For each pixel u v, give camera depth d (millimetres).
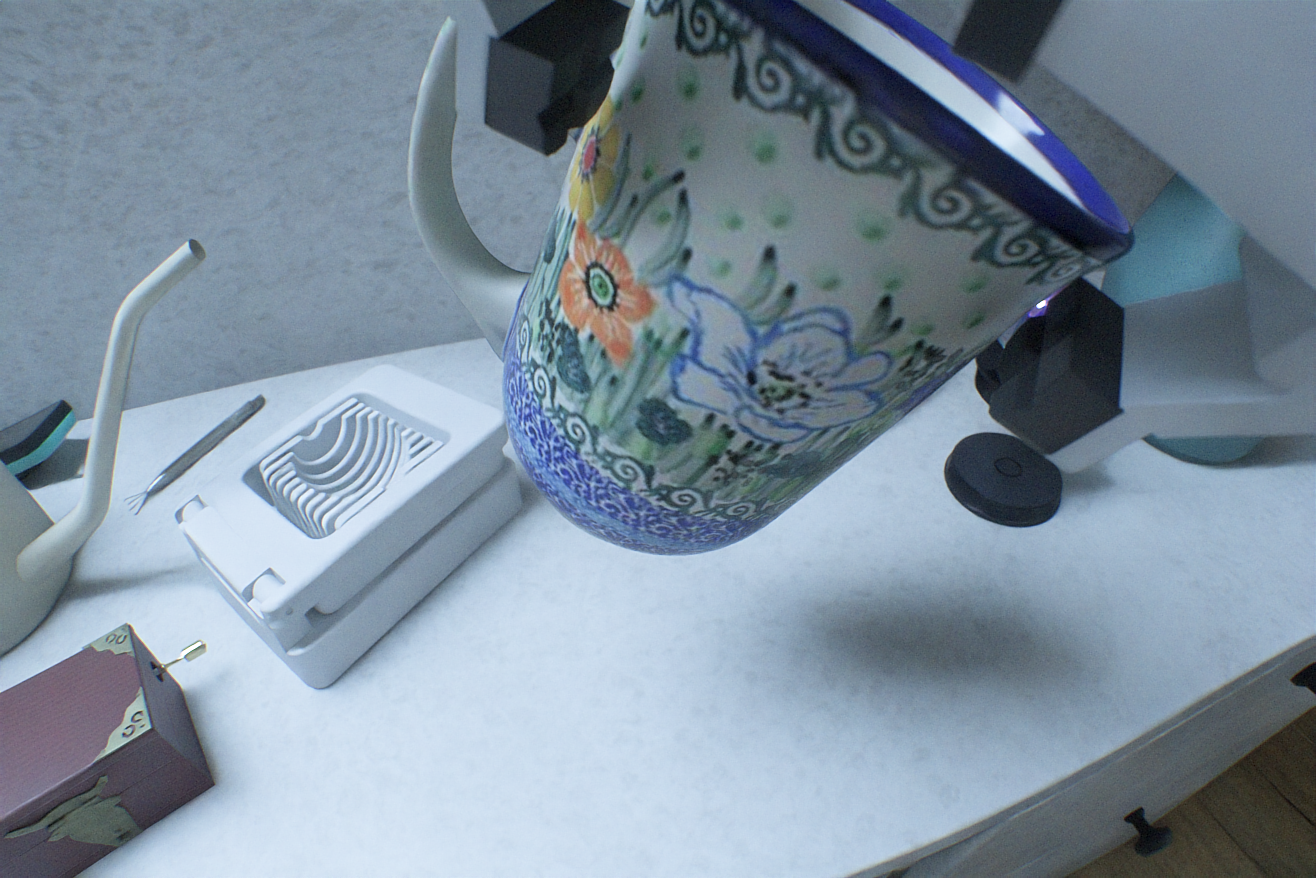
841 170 71
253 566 205
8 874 143
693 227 85
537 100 74
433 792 194
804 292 84
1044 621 247
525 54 69
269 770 192
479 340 428
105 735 154
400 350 440
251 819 176
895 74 60
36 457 292
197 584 258
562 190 112
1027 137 119
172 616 241
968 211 69
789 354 92
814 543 286
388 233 390
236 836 171
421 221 126
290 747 201
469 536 274
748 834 186
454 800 193
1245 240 61
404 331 432
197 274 360
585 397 114
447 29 97
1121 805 337
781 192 76
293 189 353
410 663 235
